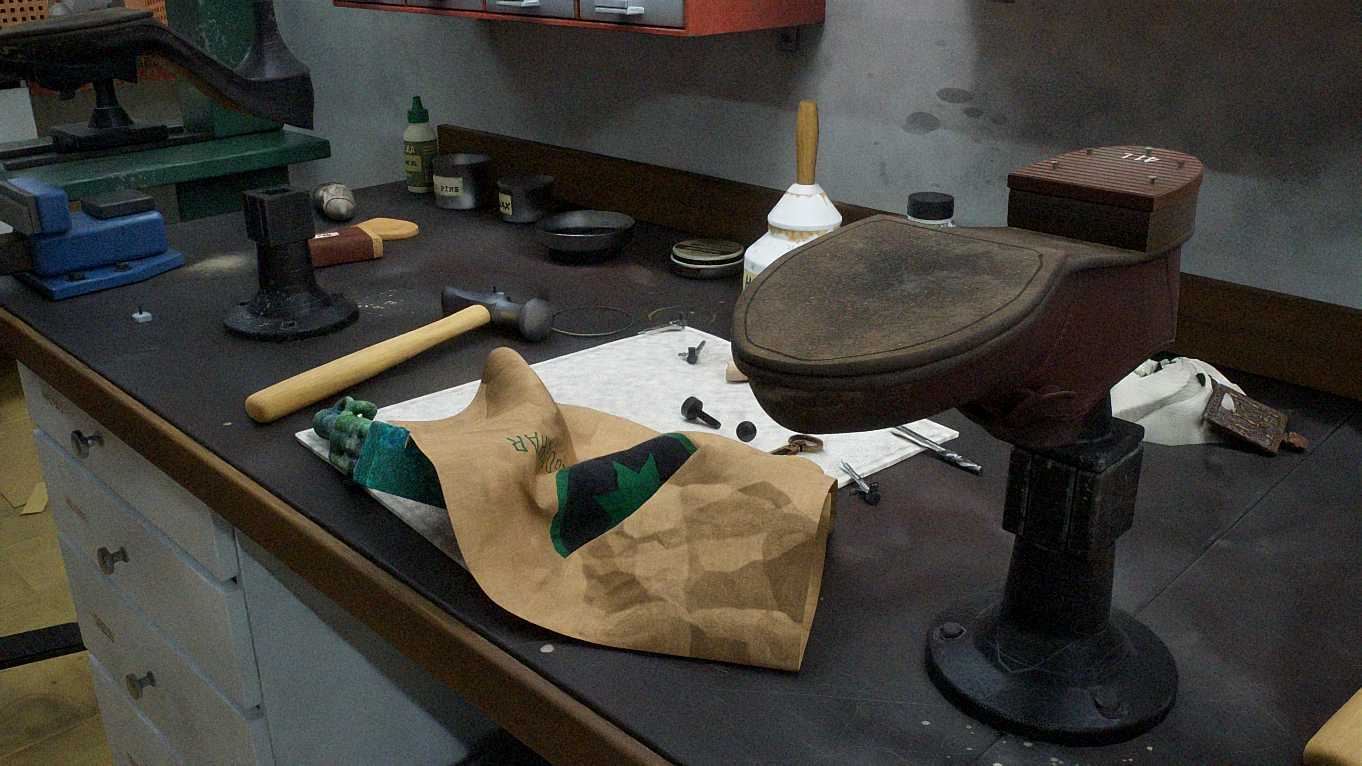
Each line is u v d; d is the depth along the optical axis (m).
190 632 1.139
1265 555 0.691
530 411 0.710
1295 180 0.909
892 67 1.145
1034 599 0.556
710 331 1.066
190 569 1.085
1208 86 0.937
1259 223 0.938
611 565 0.639
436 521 0.730
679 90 1.358
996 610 0.586
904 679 0.584
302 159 1.794
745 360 0.359
